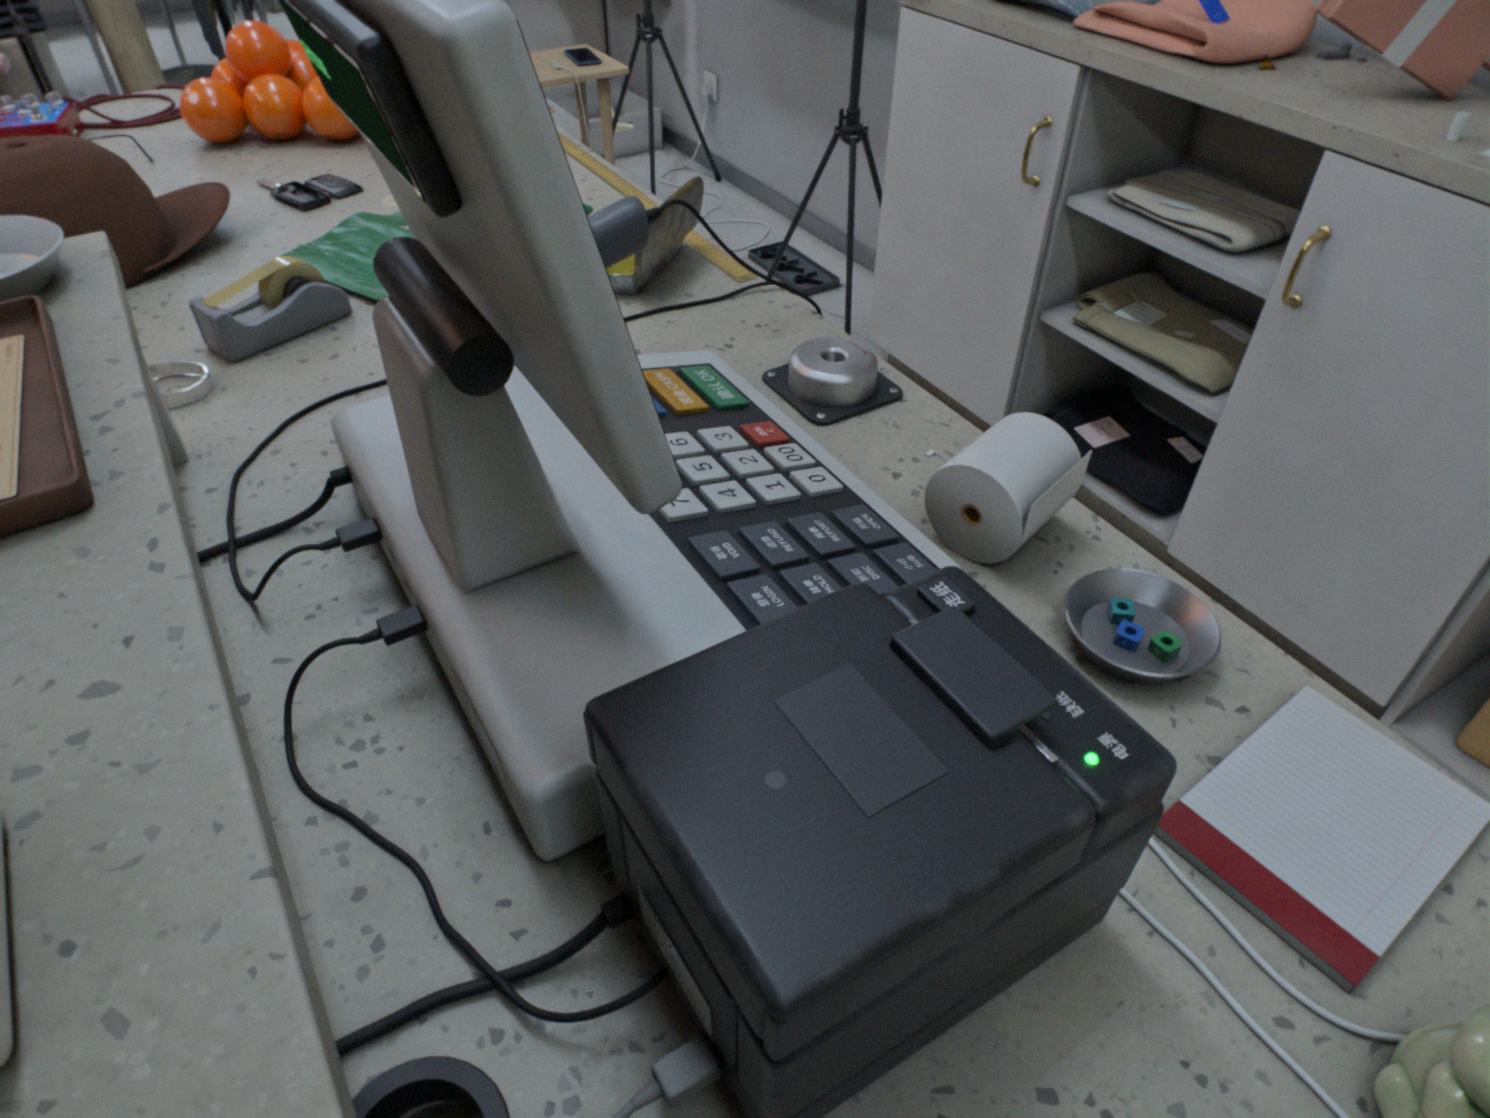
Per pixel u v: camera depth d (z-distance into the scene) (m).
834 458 0.672
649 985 0.398
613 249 0.737
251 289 0.914
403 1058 0.399
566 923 0.444
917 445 0.731
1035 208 1.846
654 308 0.891
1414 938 0.441
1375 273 1.351
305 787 0.493
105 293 0.544
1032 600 0.606
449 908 0.449
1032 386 2.108
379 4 0.298
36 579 0.367
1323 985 0.424
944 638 0.380
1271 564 1.668
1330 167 1.353
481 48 0.261
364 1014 0.412
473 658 0.478
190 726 0.315
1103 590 0.598
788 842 0.319
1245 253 1.628
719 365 0.761
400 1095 0.394
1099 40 1.628
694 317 0.878
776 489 0.612
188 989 0.251
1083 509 0.675
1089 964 0.431
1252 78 1.473
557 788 0.427
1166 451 2.040
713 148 3.545
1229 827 0.476
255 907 0.268
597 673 0.471
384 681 0.552
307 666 0.511
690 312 0.885
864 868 0.313
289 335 0.838
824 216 3.096
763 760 0.344
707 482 0.609
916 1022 0.363
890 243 2.260
